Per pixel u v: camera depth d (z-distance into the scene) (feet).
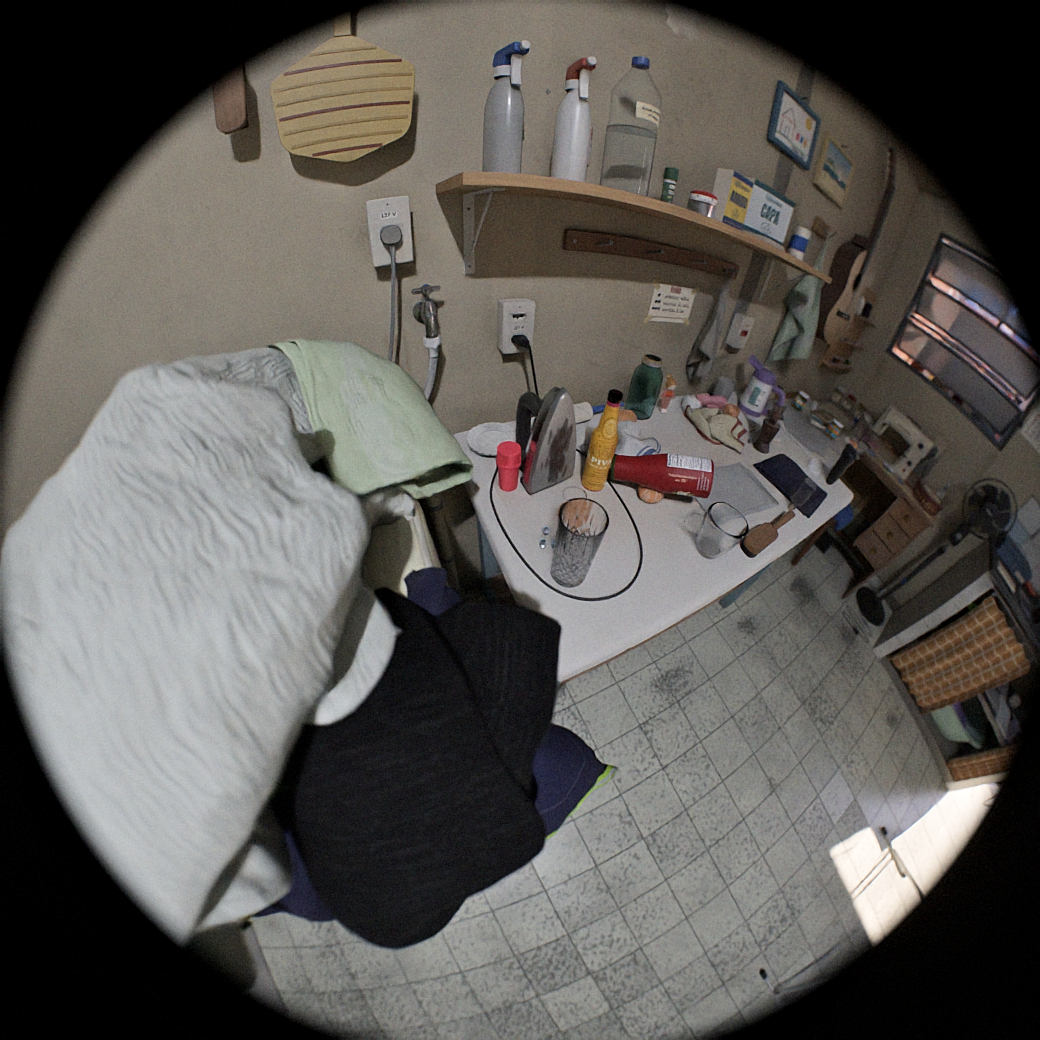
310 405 1.186
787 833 2.579
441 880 0.509
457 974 1.677
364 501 1.204
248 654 0.457
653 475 2.039
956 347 2.791
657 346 2.884
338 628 0.692
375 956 1.687
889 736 3.127
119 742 0.232
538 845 0.621
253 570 0.521
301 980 1.213
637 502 2.301
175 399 0.527
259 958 1.211
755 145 1.376
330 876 0.494
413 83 0.728
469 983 1.609
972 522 2.479
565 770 0.965
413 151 1.109
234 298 1.262
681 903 2.224
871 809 2.455
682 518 2.231
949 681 2.593
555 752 0.985
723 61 0.775
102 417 0.377
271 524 0.607
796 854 2.356
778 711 3.710
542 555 1.976
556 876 2.547
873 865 1.862
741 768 3.259
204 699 0.372
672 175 1.357
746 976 1.357
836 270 2.576
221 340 1.383
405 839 0.560
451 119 1.021
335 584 0.669
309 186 1.030
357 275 1.547
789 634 4.498
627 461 2.130
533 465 2.027
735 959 1.571
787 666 4.148
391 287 1.572
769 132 1.243
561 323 2.369
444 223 1.514
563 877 2.539
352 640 0.868
